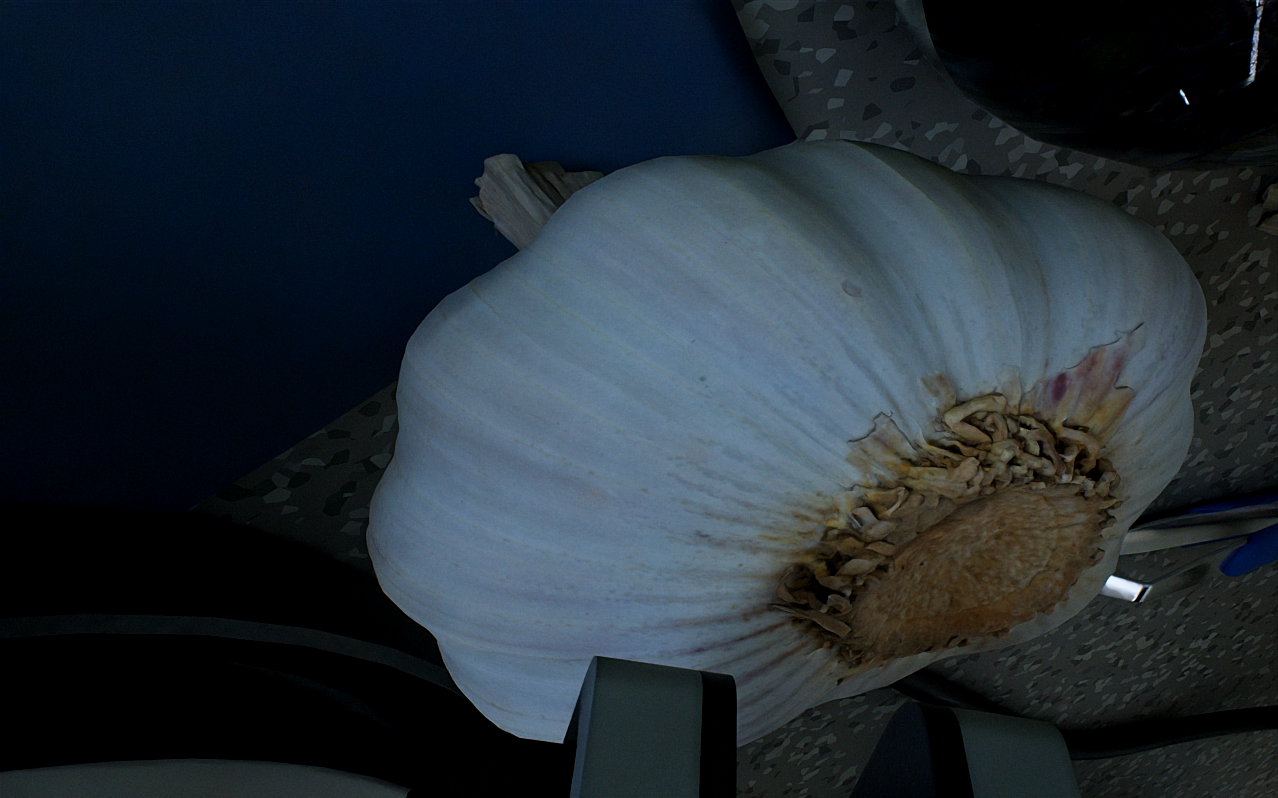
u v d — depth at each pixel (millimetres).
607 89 156
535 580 101
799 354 95
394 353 166
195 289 148
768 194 101
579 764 73
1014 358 100
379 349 165
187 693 157
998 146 194
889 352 96
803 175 105
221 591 157
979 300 100
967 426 98
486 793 73
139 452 159
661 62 157
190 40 132
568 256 104
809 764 291
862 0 167
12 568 145
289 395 163
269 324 155
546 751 76
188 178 140
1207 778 410
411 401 107
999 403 99
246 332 154
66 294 142
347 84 141
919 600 106
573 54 151
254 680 172
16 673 153
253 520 177
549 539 100
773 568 99
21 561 147
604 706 74
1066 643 309
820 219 100
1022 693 316
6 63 126
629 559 99
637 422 96
